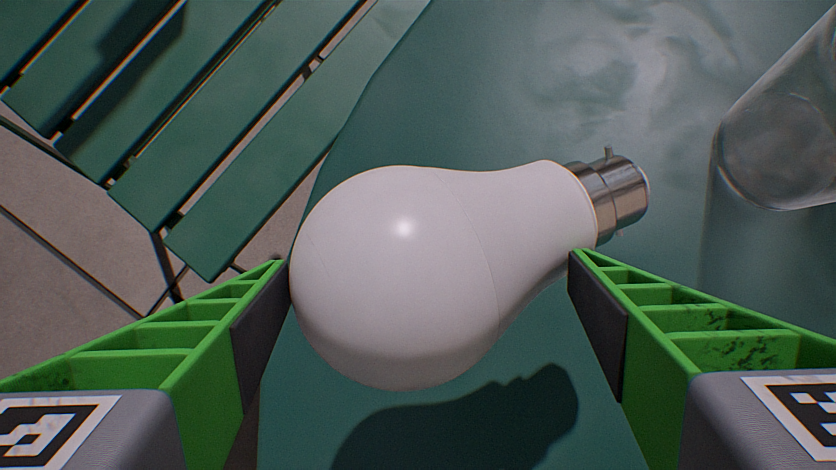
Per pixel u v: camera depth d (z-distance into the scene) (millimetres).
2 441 81
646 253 253
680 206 255
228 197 537
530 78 265
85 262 995
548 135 261
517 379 248
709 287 250
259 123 1015
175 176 541
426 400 249
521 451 245
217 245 532
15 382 98
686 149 258
